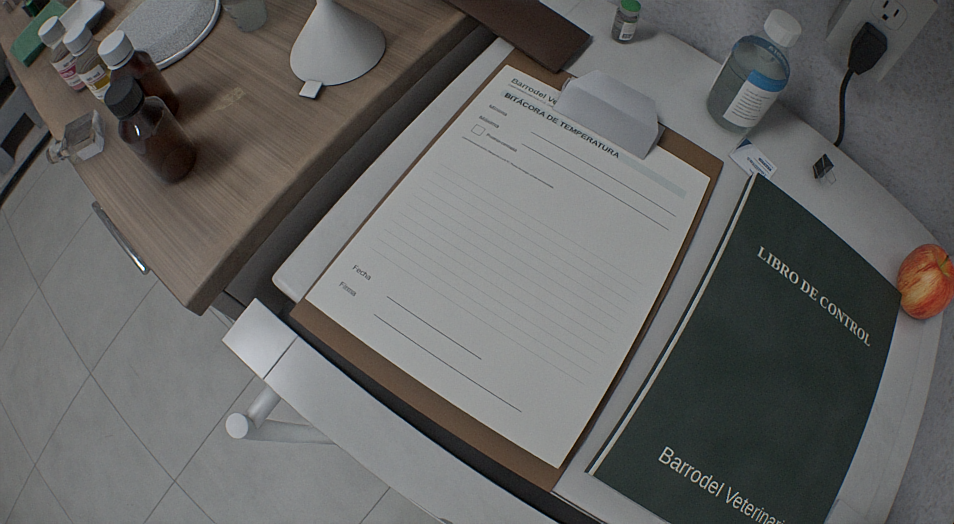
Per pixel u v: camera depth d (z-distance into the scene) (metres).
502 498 0.313
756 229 0.372
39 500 0.966
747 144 0.426
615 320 0.351
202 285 0.349
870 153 0.430
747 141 0.427
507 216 0.384
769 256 0.362
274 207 0.381
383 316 0.349
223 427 1.127
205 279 0.350
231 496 1.053
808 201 0.404
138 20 0.439
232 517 1.029
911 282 0.330
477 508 0.310
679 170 0.408
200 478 1.066
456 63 0.507
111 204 0.377
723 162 0.415
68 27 0.488
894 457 0.297
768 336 0.335
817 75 0.418
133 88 0.295
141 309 1.249
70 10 0.482
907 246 0.385
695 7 0.467
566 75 0.451
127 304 1.254
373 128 0.445
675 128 0.433
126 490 1.028
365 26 0.420
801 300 0.346
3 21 0.540
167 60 0.436
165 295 1.269
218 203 0.377
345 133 0.410
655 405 0.317
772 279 0.354
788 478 0.288
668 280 0.370
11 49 0.483
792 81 0.449
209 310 1.255
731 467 0.296
